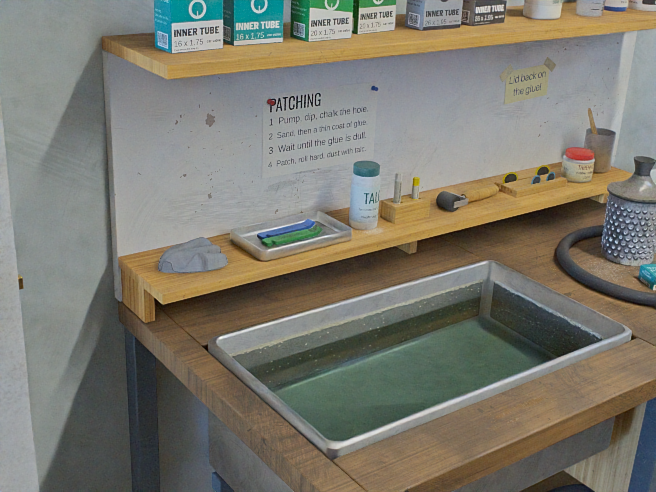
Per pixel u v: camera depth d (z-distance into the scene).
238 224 1.637
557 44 1.966
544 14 1.720
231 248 1.567
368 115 1.723
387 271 1.714
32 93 1.362
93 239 1.505
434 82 1.795
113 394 1.635
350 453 1.191
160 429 1.725
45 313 1.500
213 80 1.507
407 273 1.710
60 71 1.375
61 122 1.404
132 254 1.525
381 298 1.611
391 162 1.802
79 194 1.462
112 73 1.400
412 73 1.754
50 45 1.353
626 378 1.397
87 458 1.650
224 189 1.594
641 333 1.534
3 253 1.282
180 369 1.395
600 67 2.077
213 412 1.328
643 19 1.794
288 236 1.598
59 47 1.361
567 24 1.694
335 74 1.648
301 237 1.604
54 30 1.348
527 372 1.378
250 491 1.396
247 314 1.531
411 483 1.140
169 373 1.692
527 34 1.613
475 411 1.295
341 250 1.581
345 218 1.719
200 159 1.544
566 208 2.071
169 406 1.719
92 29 1.381
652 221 1.750
